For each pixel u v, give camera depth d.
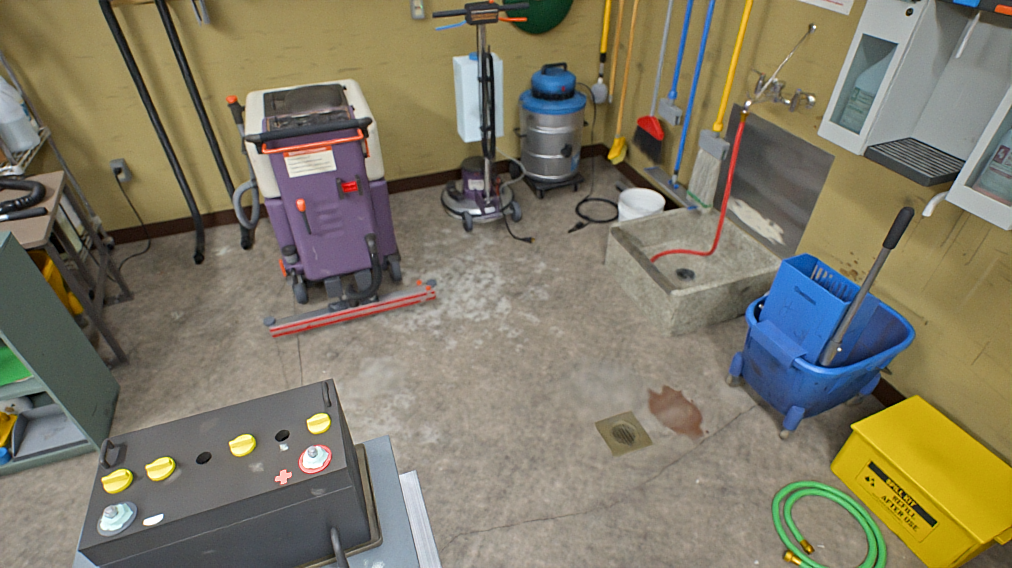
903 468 1.669
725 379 2.281
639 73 3.241
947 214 1.782
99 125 2.729
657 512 1.834
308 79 2.938
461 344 2.460
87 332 2.552
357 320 2.593
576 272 2.859
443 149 3.461
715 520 1.810
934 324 1.905
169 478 0.743
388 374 2.326
